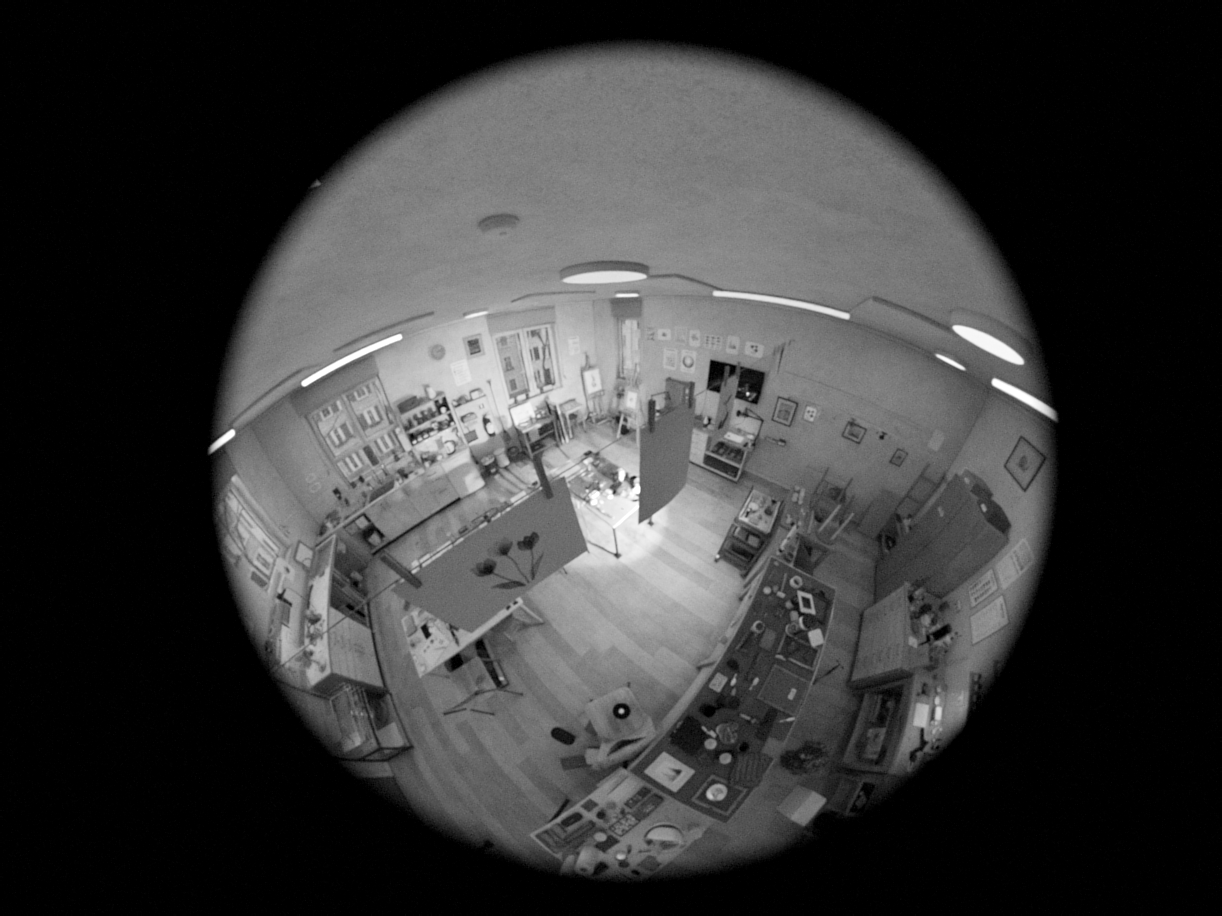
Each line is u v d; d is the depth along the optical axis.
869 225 0.178
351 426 1.941
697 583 2.448
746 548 2.259
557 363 4.720
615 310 4.262
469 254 0.502
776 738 0.607
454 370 3.035
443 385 2.985
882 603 1.395
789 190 0.197
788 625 1.201
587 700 1.415
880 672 0.809
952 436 1.281
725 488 3.763
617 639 1.945
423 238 0.272
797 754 0.624
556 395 4.963
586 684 1.547
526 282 1.309
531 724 1.142
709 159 0.171
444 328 2.593
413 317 1.225
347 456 1.990
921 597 0.970
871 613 1.483
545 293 2.101
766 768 0.453
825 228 0.284
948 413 1.257
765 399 3.269
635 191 0.305
